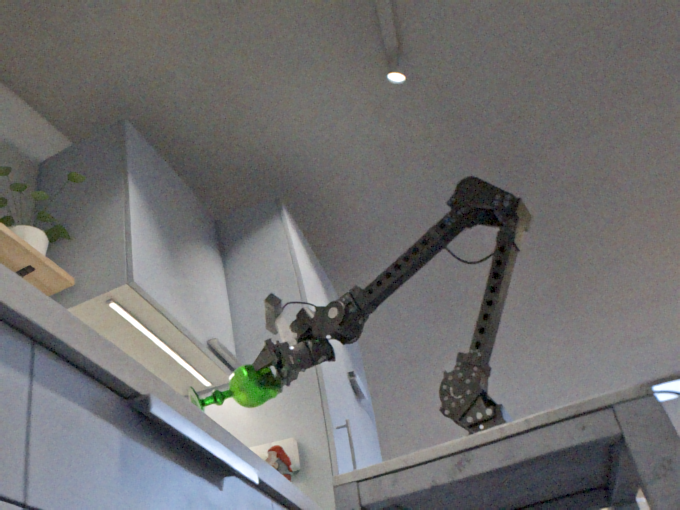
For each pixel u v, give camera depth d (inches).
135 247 54.31
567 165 68.65
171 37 58.98
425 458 25.17
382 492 26.74
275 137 74.67
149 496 24.99
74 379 22.27
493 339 30.69
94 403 23.04
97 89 68.59
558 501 31.11
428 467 25.01
